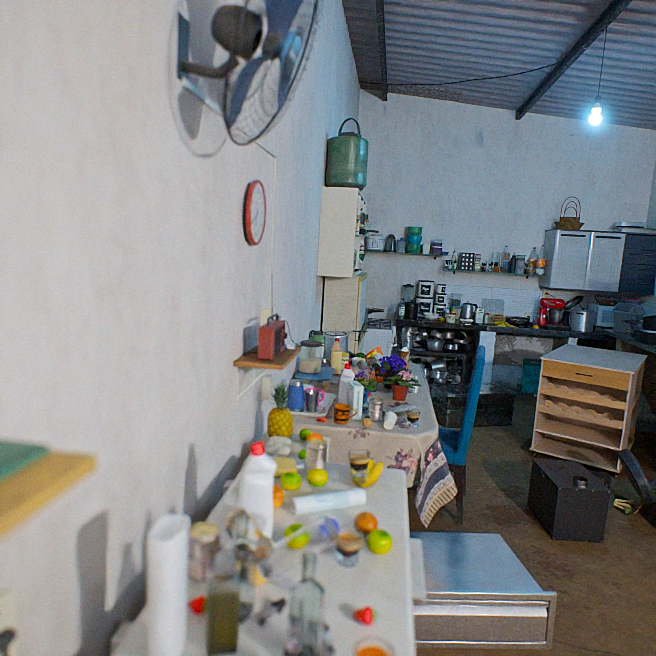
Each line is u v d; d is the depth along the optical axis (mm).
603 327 6719
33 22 833
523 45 4629
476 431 5217
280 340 2192
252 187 2016
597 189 6514
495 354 6938
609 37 4203
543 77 5277
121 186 1133
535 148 6541
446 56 5187
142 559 1375
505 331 6311
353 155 4006
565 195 6570
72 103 945
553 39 4419
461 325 6367
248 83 1302
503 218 6700
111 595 1224
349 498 1621
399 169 6780
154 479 1412
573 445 4760
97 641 1176
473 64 5314
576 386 4746
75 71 947
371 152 6796
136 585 1351
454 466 3368
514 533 3324
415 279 6943
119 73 1092
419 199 6799
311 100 3327
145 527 1378
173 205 1402
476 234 6768
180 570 937
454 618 2306
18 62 807
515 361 6916
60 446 986
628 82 5032
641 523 3548
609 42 4340
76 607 1081
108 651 1230
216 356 1849
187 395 1604
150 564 899
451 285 6887
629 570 2993
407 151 6738
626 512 3641
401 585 1273
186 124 1447
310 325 3996
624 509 3659
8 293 823
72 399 1013
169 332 1437
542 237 6672
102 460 1139
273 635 1086
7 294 821
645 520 3593
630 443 4902
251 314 2273
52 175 906
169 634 927
